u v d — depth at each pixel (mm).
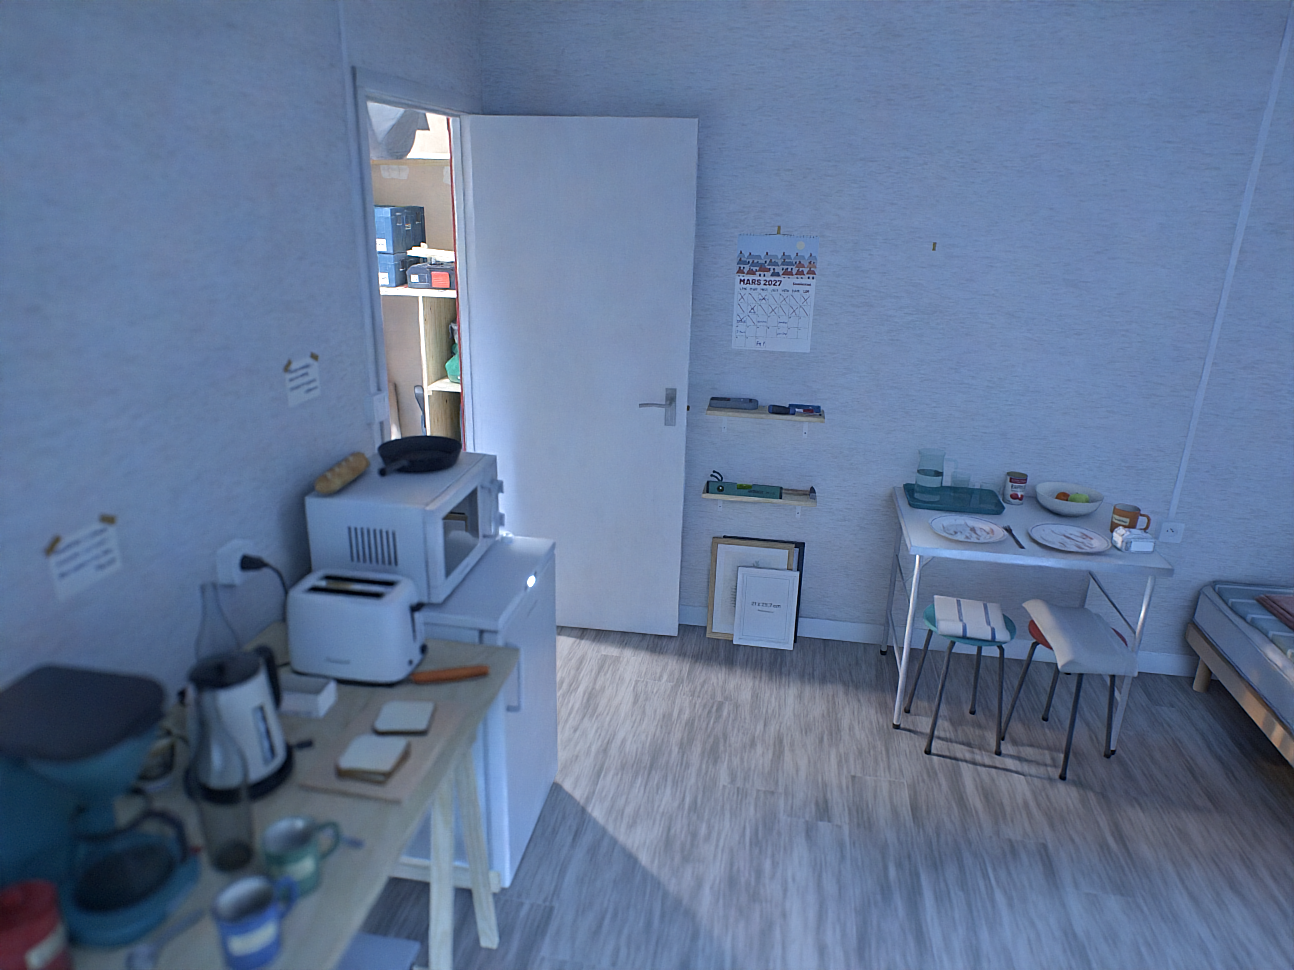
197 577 1831
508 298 3280
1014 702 2969
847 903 2321
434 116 4247
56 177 1407
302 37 2053
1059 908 2322
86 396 1503
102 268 1515
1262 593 3125
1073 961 2163
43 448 1423
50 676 1243
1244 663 2932
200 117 1730
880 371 3286
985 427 3286
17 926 1078
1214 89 2813
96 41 1465
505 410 3428
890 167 3053
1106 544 2821
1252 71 2780
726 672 3405
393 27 2493
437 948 1812
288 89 2014
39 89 1363
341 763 1527
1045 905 2331
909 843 2539
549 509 3541
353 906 1276
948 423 3305
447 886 1784
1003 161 2986
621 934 2208
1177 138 2875
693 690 3279
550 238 3185
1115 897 2363
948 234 3091
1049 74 2879
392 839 1407
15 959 1083
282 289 2053
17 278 1351
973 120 2961
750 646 3601
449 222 4403
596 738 2982
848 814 2651
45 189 1389
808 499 3387
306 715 1716
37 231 1380
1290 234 2908
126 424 1599
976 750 2968
